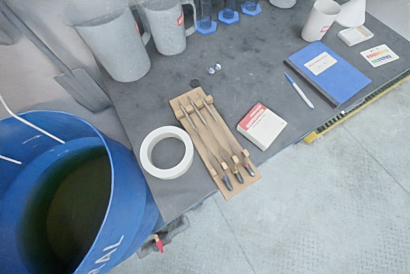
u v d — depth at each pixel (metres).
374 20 0.642
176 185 0.401
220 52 0.570
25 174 0.740
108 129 0.984
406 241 1.105
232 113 0.478
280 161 1.305
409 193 1.222
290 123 0.468
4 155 0.637
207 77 0.528
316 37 0.572
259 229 1.124
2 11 0.396
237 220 1.144
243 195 1.206
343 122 1.443
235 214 1.158
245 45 0.584
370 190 1.228
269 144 0.413
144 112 0.477
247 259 1.064
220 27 0.619
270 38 0.599
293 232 1.119
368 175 1.270
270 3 0.677
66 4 0.480
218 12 0.645
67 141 0.783
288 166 1.291
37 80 0.594
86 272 0.447
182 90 0.508
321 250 1.081
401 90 1.580
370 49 0.580
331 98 0.487
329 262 1.057
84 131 0.712
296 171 1.276
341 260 1.061
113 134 1.043
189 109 0.447
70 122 0.637
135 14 0.546
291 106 0.489
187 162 0.392
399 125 1.437
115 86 0.511
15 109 0.632
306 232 1.120
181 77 0.527
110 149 0.529
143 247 1.078
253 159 0.427
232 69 0.541
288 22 0.633
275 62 0.555
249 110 0.483
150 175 0.409
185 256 1.062
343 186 1.237
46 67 0.577
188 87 0.512
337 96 0.490
